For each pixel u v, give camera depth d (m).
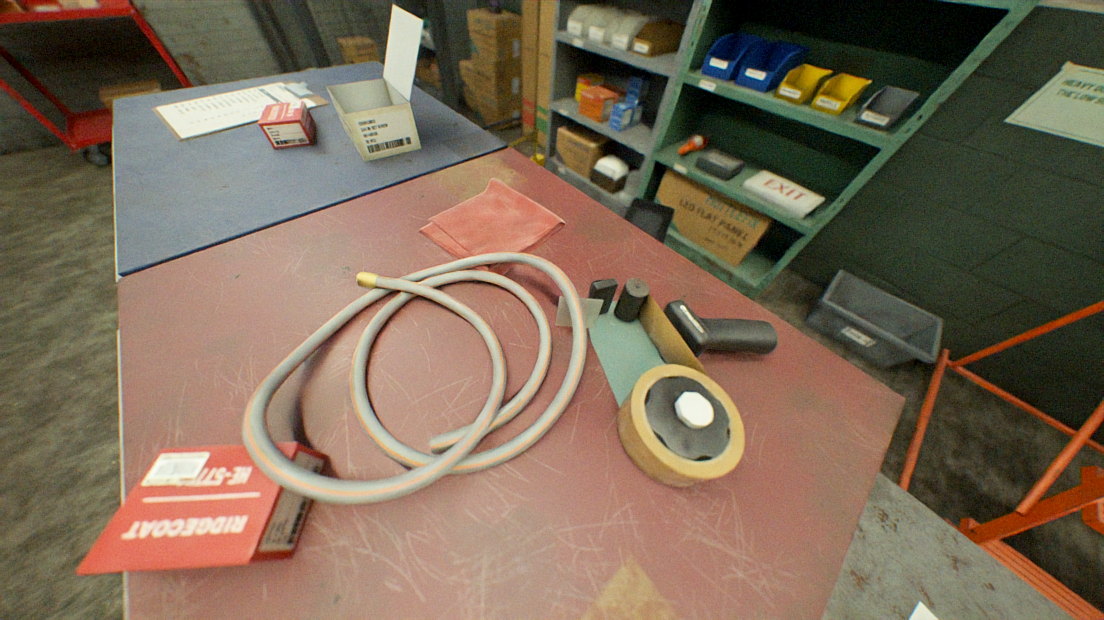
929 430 1.320
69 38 2.207
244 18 2.654
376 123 0.580
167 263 0.421
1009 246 1.248
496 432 0.302
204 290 0.395
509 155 0.656
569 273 0.444
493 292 0.415
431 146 0.666
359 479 0.272
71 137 2.180
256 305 0.384
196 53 2.603
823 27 1.330
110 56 2.354
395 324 0.376
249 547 0.203
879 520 0.373
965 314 1.434
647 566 0.244
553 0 2.016
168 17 2.413
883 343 1.428
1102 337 1.187
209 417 0.299
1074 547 1.081
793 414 0.328
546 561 0.243
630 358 0.359
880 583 0.336
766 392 0.342
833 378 0.357
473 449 0.292
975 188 1.243
